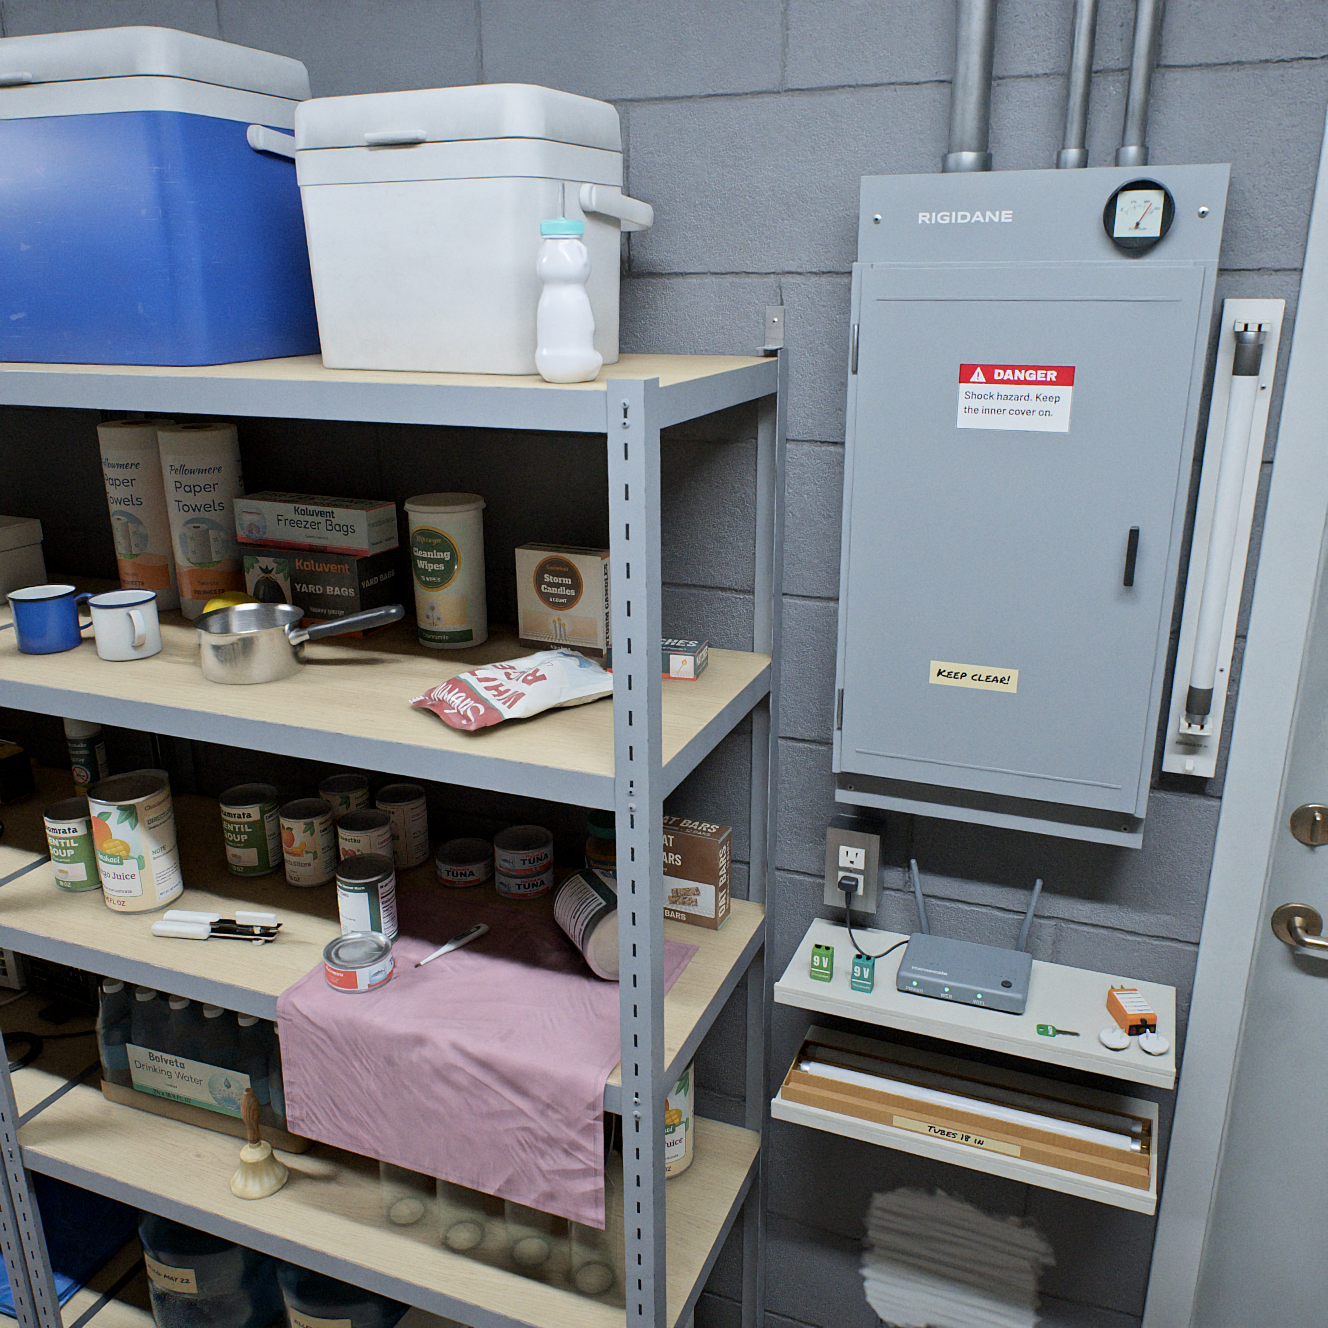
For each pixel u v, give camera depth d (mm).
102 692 1502
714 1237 1674
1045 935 1608
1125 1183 1471
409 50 1580
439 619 1645
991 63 1283
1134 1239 1693
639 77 1477
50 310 1452
